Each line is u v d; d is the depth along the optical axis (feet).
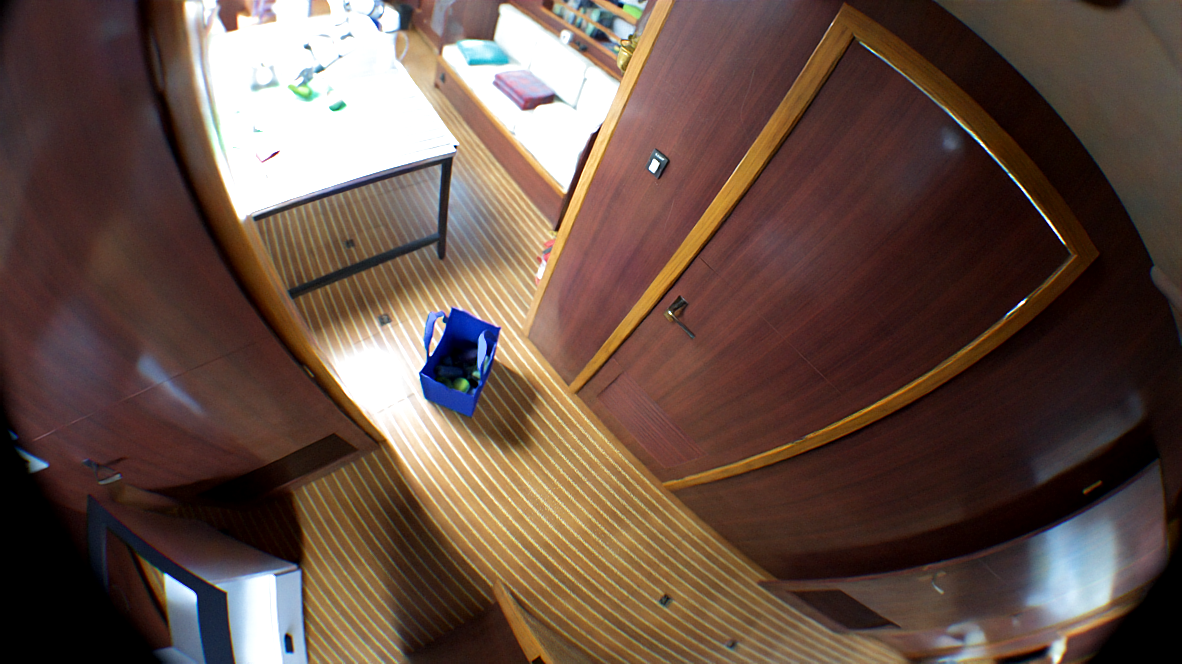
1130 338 0.792
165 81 0.522
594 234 4.094
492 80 8.910
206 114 0.742
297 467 2.455
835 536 2.954
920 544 2.153
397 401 4.407
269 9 9.996
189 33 0.532
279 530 2.135
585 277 4.442
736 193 2.805
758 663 2.510
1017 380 1.544
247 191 3.042
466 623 2.324
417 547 2.996
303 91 4.202
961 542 1.782
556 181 7.575
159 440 0.765
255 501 2.052
